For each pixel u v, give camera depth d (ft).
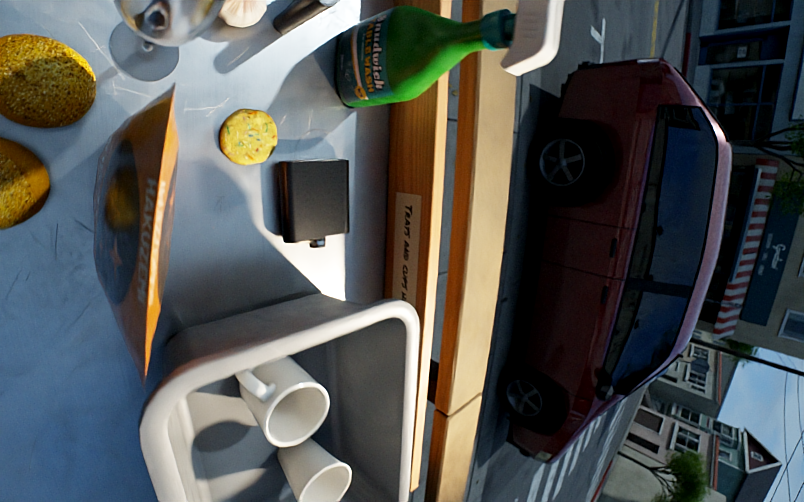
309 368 1.531
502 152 1.768
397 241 1.657
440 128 1.416
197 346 0.964
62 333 0.876
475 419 2.198
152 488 1.118
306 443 1.467
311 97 1.309
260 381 1.088
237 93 1.114
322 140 1.382
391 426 1.425
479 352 2.014
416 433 1.744
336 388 1.644
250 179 1.209
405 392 1.334
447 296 1.836
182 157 1.035
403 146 1.552
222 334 1.051
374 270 1.714
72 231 0.860
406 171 1.557
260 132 1.167
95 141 0.862
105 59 0.837
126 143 0.550
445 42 0.975
